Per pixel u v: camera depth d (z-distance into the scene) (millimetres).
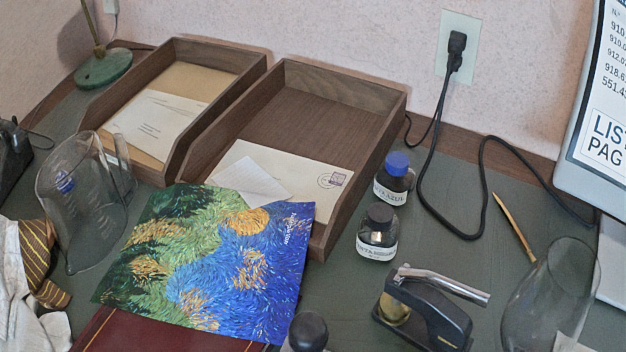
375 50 794
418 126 793
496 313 522
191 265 542
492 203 657
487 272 568
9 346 426
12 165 667
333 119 796
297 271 538
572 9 564
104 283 526
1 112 843
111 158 706
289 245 567
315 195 658
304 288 557
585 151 505
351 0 755
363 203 660
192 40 915
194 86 877
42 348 447
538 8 599
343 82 803
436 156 734
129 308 492
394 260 587
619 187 490
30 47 891
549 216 635
